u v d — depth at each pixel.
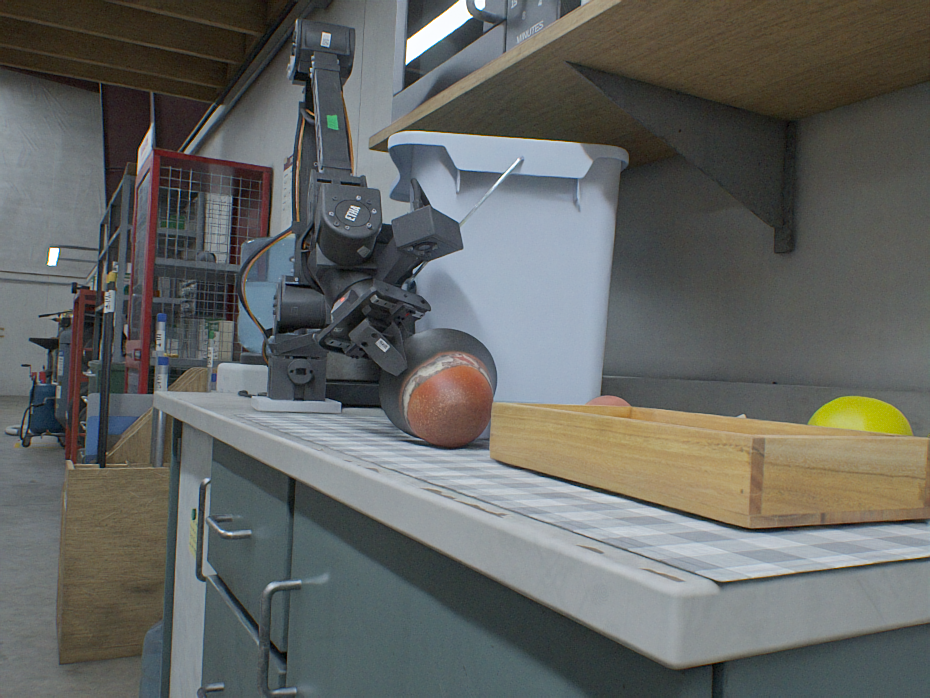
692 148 0.960
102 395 2.729
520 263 0.919
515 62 0.887
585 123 1.091
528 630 0.448
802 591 0.355
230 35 3.809
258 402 1.236
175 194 4.912
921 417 0.848
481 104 1.032
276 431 0.920
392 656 0.609
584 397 0.931
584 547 0.385
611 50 0.839
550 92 0.975
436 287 0.913
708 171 0.972
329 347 0.824
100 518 2.587
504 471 0.646
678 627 0.322
